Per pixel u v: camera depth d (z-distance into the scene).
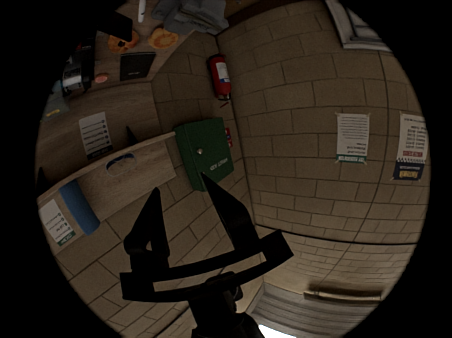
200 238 0.970
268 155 1.257
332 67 0.557
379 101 0.428
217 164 0.894
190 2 0.091
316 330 1.290
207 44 0.842
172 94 0.696
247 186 1.585
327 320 1.444
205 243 1.018
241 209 0.089
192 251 0.894
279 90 0.906
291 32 0.563
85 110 0.281
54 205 0.165
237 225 0.086
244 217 0.087
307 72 0.697
